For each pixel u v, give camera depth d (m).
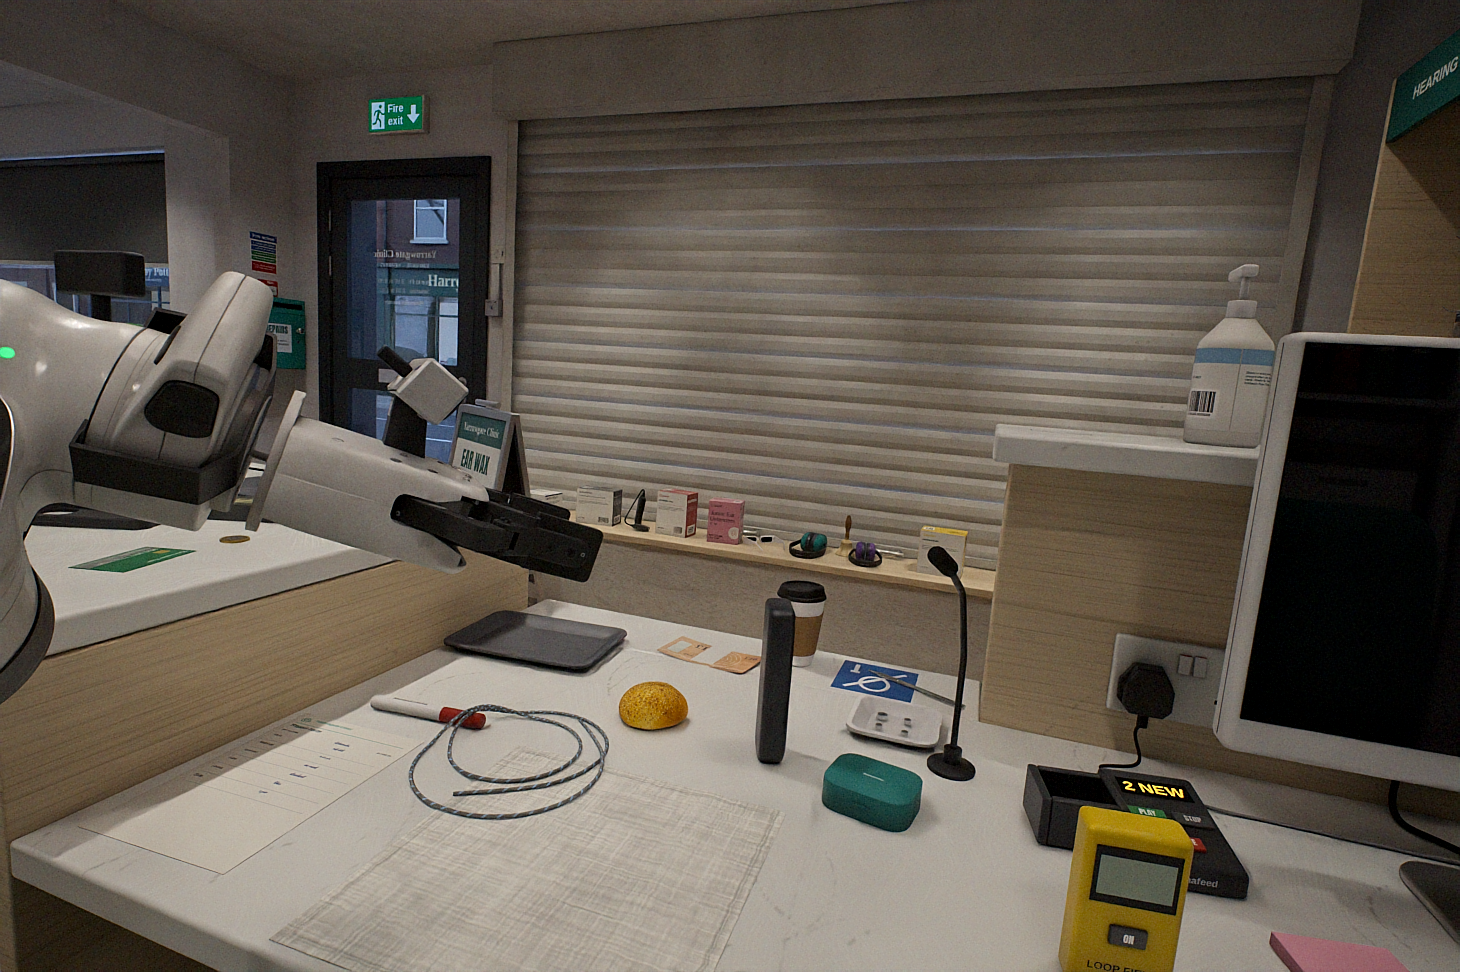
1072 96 2.633
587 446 3.400
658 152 3.178
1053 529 0.810
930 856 0.603
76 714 0.578
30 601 0.332
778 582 2.837
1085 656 0.813
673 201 3.167
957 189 2.787
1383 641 0.553
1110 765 0.770
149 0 3.011
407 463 0.369
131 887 0.506
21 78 4.059
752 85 2.829
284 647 0.748
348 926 0.484
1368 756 0.566
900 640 2.703
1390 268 2.063
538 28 3.023
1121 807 0.614
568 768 0.693
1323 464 0.552
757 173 3.032
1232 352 0.764
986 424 2.818
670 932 0.499
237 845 0.555
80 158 4.507
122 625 0.604
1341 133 2.408
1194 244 2.545
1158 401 2.622
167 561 0.719
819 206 2.967
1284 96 2.435
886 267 2.894
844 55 2.705
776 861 0.583
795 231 3.003
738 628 2.914
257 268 3.768
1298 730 0.578
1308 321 2.493
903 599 2.683
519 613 1.076
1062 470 0.800
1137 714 0.770
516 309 3.467
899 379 2.908
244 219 3.679
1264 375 0.761
